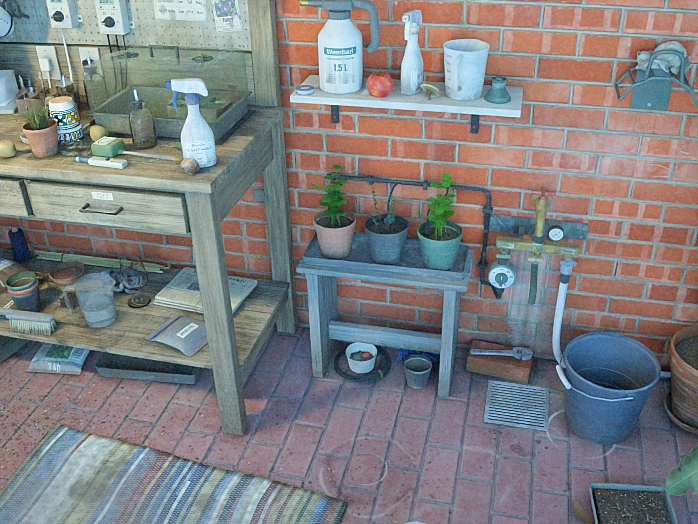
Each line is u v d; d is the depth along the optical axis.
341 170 2.303
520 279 2.354
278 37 2.123
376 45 1.972
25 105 2.142
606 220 2.175
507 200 2.219
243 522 1.923
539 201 2.105
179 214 1.806
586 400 2.068
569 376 2.108
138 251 2.683
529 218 2.228
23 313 2.274
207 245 1.853
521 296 2.386
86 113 1.983
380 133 2.205
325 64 1.964
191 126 1.749
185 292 2.425
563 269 2.144
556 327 2.260
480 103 1.911
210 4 2.079
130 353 2.202
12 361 2.531
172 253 2.648
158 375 2.405
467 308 2.462
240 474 2.065
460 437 2.187
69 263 2.618
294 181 2.366
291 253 2.495
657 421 2.223
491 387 2.371
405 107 1.932
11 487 2.027
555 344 2.294
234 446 2.171
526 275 2.340
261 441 2.188
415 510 1.955
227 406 2.150
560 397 2.328
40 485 2.035
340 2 1.904
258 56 2.116
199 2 2.083
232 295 2.405
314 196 2.377
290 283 2.527
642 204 2.120
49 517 1.941
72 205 1.875
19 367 2.503
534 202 2.192
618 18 1.871
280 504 1.970
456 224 2.176
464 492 2.005
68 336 2.268
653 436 2.169
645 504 1.895
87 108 2.209
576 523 1.905
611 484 1.951
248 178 2.085
